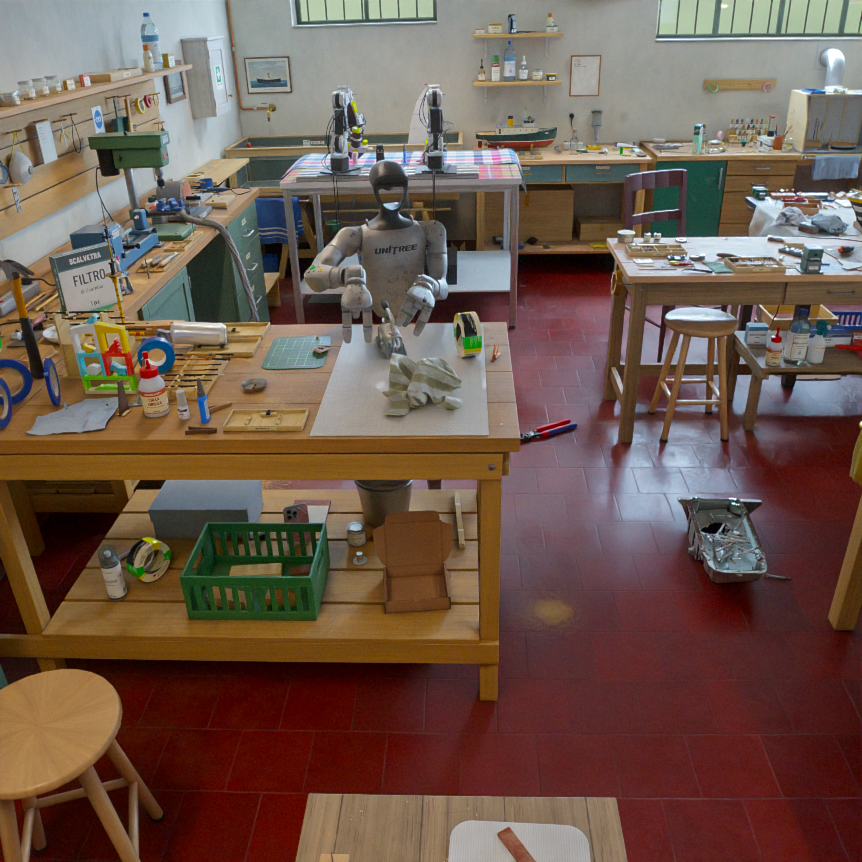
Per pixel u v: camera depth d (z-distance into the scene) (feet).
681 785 6.599
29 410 6.694
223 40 17.789
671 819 6.324
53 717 5.208
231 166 16.228
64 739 5.045
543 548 9.515
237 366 7.390
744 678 7.617
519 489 10.664
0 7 9.171
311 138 19.085
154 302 9.697
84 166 11.166
